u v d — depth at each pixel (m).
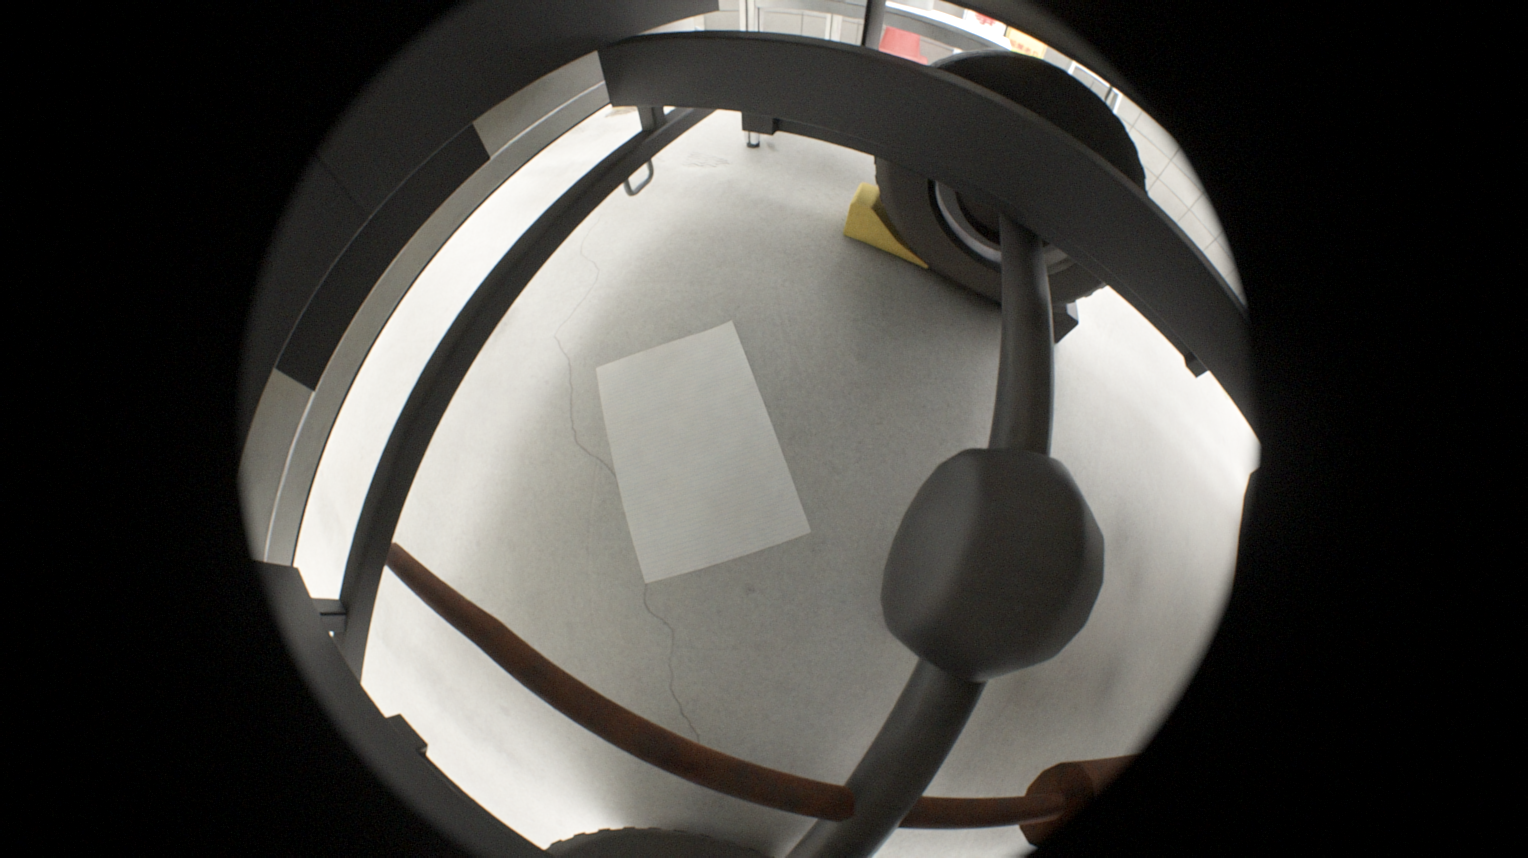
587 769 0.383
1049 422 0.268
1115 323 0.675
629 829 0.290
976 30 0.337
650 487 0.556
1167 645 0.358
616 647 0.471
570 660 0.459
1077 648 0.416
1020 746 0.358
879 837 0.147
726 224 0.744
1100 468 0.538
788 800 0.177
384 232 0.203
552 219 0.348
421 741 0.156
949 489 0.246
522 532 0.530
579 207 0.372
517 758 0.376
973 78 0.278
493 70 0.173
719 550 0.523
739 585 0.506
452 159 0.233
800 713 0.432
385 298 0.265
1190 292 0.183
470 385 0.627
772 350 0.631
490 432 0.591
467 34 0.120
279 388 0.152
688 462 0.568
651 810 0.357
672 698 0.443
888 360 0.622
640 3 0.239
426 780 0.098
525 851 0.091
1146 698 0.319
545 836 0.303
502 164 0.331
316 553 0.476
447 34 0.104
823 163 0.840
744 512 0.542
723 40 0.244
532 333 0.661
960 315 0.659
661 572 0.512
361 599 0.210
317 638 0.120
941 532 0.227
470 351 0.316
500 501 0.547
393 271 0.261
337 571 0.468
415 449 0.276
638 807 0.358
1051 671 0.409
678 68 0.292
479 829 0.088
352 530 0.510
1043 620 0.156
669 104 0.350
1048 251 0.498
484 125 0.268
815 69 0.252
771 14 1.464
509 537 0.526
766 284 0.680
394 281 0.269
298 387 0.178
